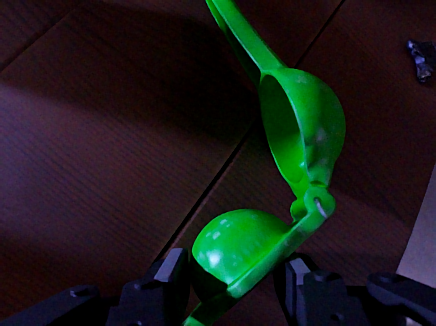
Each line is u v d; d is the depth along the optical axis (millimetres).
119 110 153
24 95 141
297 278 85
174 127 158
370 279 72
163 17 171
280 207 164
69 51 152
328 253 165
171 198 150
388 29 224
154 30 168
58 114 144
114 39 160
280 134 167
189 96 164
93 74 153
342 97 192
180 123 159
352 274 166
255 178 163
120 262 137
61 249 131
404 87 213
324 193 113
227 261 100
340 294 66
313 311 51
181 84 164
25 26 149
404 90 212
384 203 183
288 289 90
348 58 202
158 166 152
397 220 183
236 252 100
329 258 165
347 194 177
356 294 74
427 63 214
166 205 149
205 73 170
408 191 191
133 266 138
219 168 160
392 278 68
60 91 147
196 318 105
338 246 168
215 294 100
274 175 167
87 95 150
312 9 205
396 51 220
